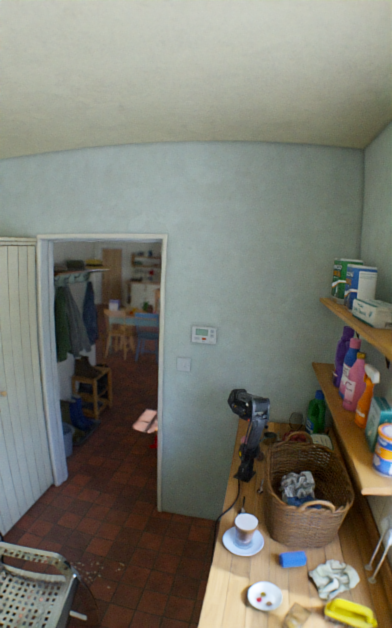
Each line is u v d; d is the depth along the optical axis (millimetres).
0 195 2224
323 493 1393
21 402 2186
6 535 1993
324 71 972
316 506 1214
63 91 1202
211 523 2338
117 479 2804
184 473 2339
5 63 928
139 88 1211
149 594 1695
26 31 766
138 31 818
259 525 1234
